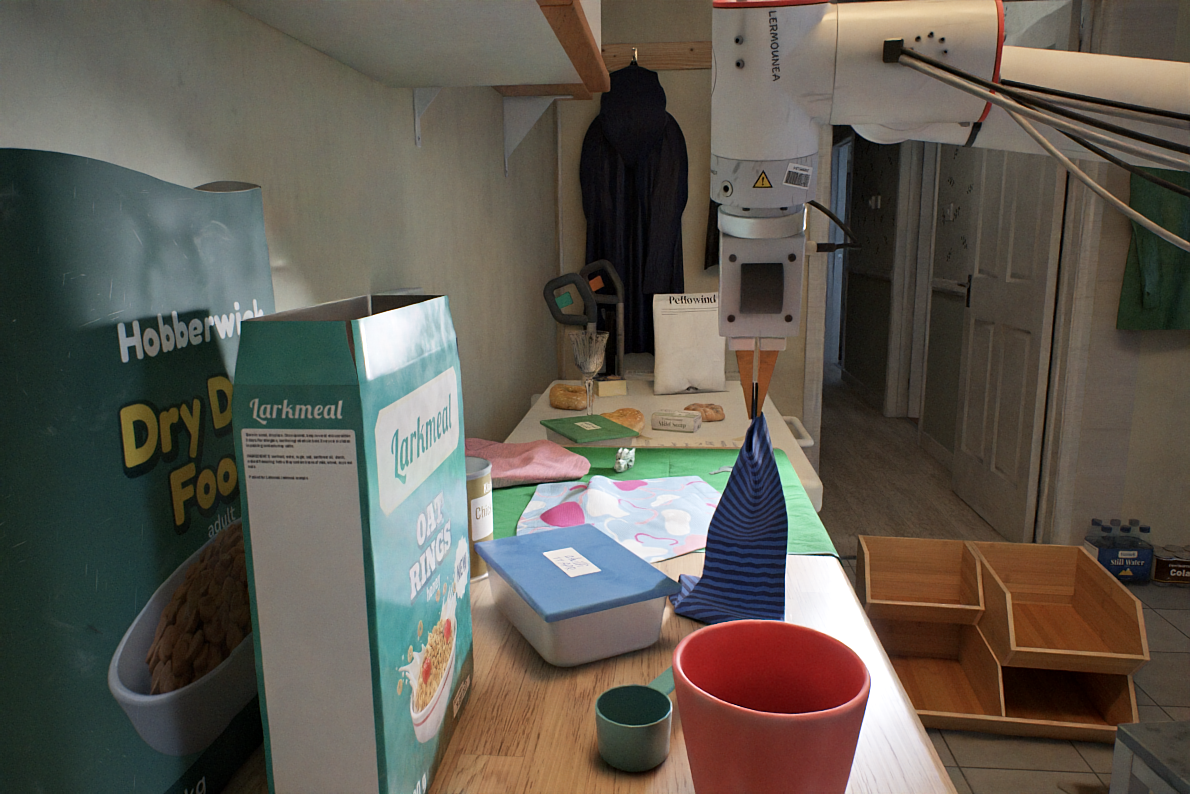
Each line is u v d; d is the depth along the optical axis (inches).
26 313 14.54
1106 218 113.41
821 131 113.96
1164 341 115.76
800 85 22.28
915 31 21.37
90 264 15.32
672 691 24.35
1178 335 115.44
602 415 65.92
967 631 92.61
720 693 20.17
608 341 109.69
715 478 45.38
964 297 167.03
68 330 14.93
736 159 23.68
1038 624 88.96
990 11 21.15
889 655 97.50
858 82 21.94
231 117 31.79
